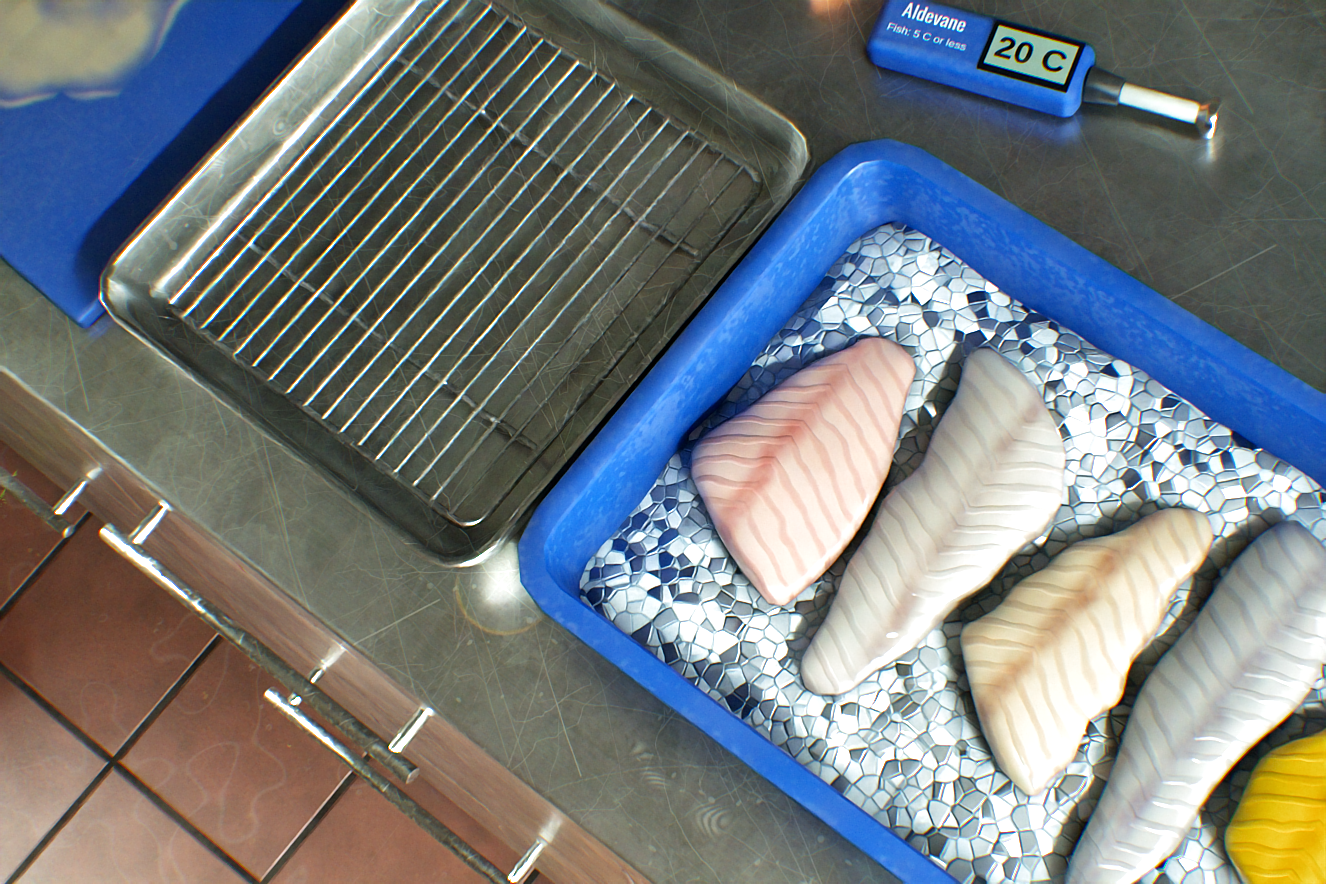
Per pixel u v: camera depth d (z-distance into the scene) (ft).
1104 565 3.911
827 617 3.972
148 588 7.578
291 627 5.304
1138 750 3.786
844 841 3.934
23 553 7.692
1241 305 4.211
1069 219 4.327
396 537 4.109
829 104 4.496
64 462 6.006
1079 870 3.740
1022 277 4.144
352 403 4.384
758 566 4.002
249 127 4.511
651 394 4.036
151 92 4.677
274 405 4.403
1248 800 3.724
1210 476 4.001
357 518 4.297
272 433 4.225
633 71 4.560
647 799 4.011
